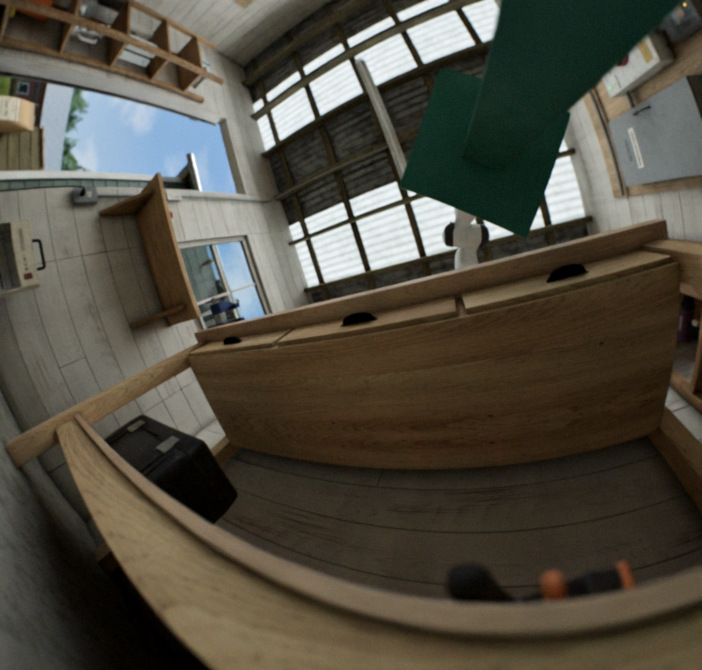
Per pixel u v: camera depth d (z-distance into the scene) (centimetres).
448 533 45.0
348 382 62.8
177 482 37.7
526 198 47.8
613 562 18.9
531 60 13.5
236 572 11.2
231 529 59.7
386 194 223.3
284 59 224.2
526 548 32.7
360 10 174.4
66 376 74.4
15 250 49.6
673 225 64.0
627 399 35.7
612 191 106.0
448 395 53.2
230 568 11.6
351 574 40.9
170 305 124.4
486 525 42.9
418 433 58.8
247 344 78.1
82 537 39.5
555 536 31.7
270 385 74.7
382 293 67.9
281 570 10.9
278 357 70.0
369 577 39.2
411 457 61.6
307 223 268.2
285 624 7.5
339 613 8.0
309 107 230.8
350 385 62.8
